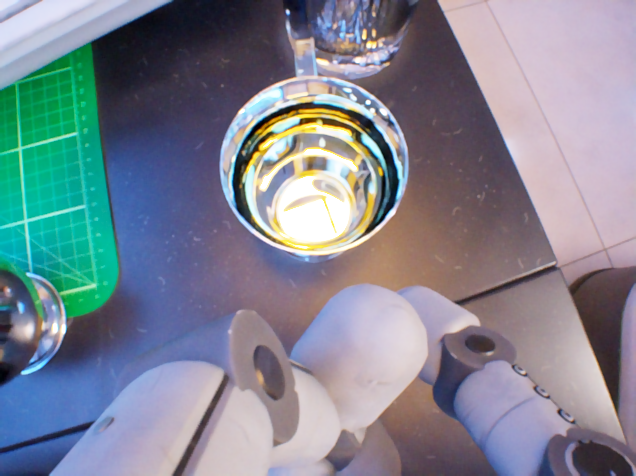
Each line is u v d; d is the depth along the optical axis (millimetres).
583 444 66
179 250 253
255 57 277
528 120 863
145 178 261
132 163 263
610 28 908
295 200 251
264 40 280
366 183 207
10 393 236
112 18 240
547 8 917
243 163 182
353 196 241
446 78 274
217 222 256
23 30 201
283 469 72
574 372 237
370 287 77
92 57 279
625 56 894
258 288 248
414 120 268
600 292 629
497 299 246
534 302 245
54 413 234
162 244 253
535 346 240
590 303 639
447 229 254
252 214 173
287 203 251
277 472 72
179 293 248
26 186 259
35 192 258
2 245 251
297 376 63
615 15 915
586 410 233
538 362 239
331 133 203
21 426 233
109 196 259
